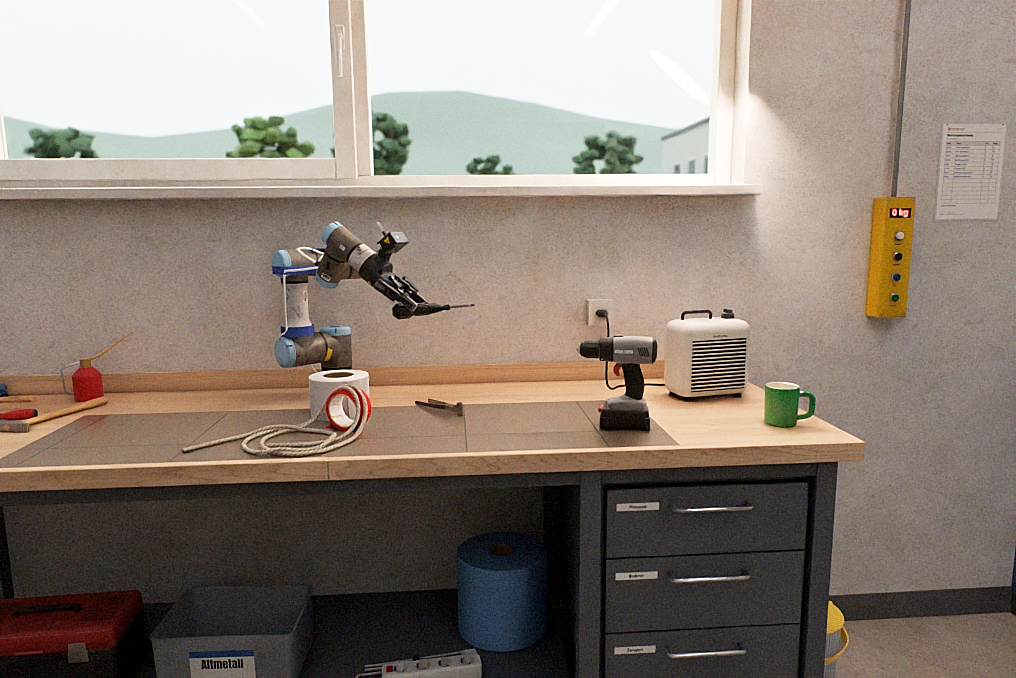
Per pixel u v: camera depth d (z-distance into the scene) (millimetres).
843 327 2353
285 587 2033
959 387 2420
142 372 2187
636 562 1673
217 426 1794
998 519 2512
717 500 1664
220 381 2203
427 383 2255
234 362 2217
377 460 1531
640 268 2269
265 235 2163
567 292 2263
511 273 2240
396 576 2371
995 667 2252
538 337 2279
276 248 2172
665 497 1652
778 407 1729
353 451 1580
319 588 2357
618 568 1672
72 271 2137
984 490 2489
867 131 2255
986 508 2501
